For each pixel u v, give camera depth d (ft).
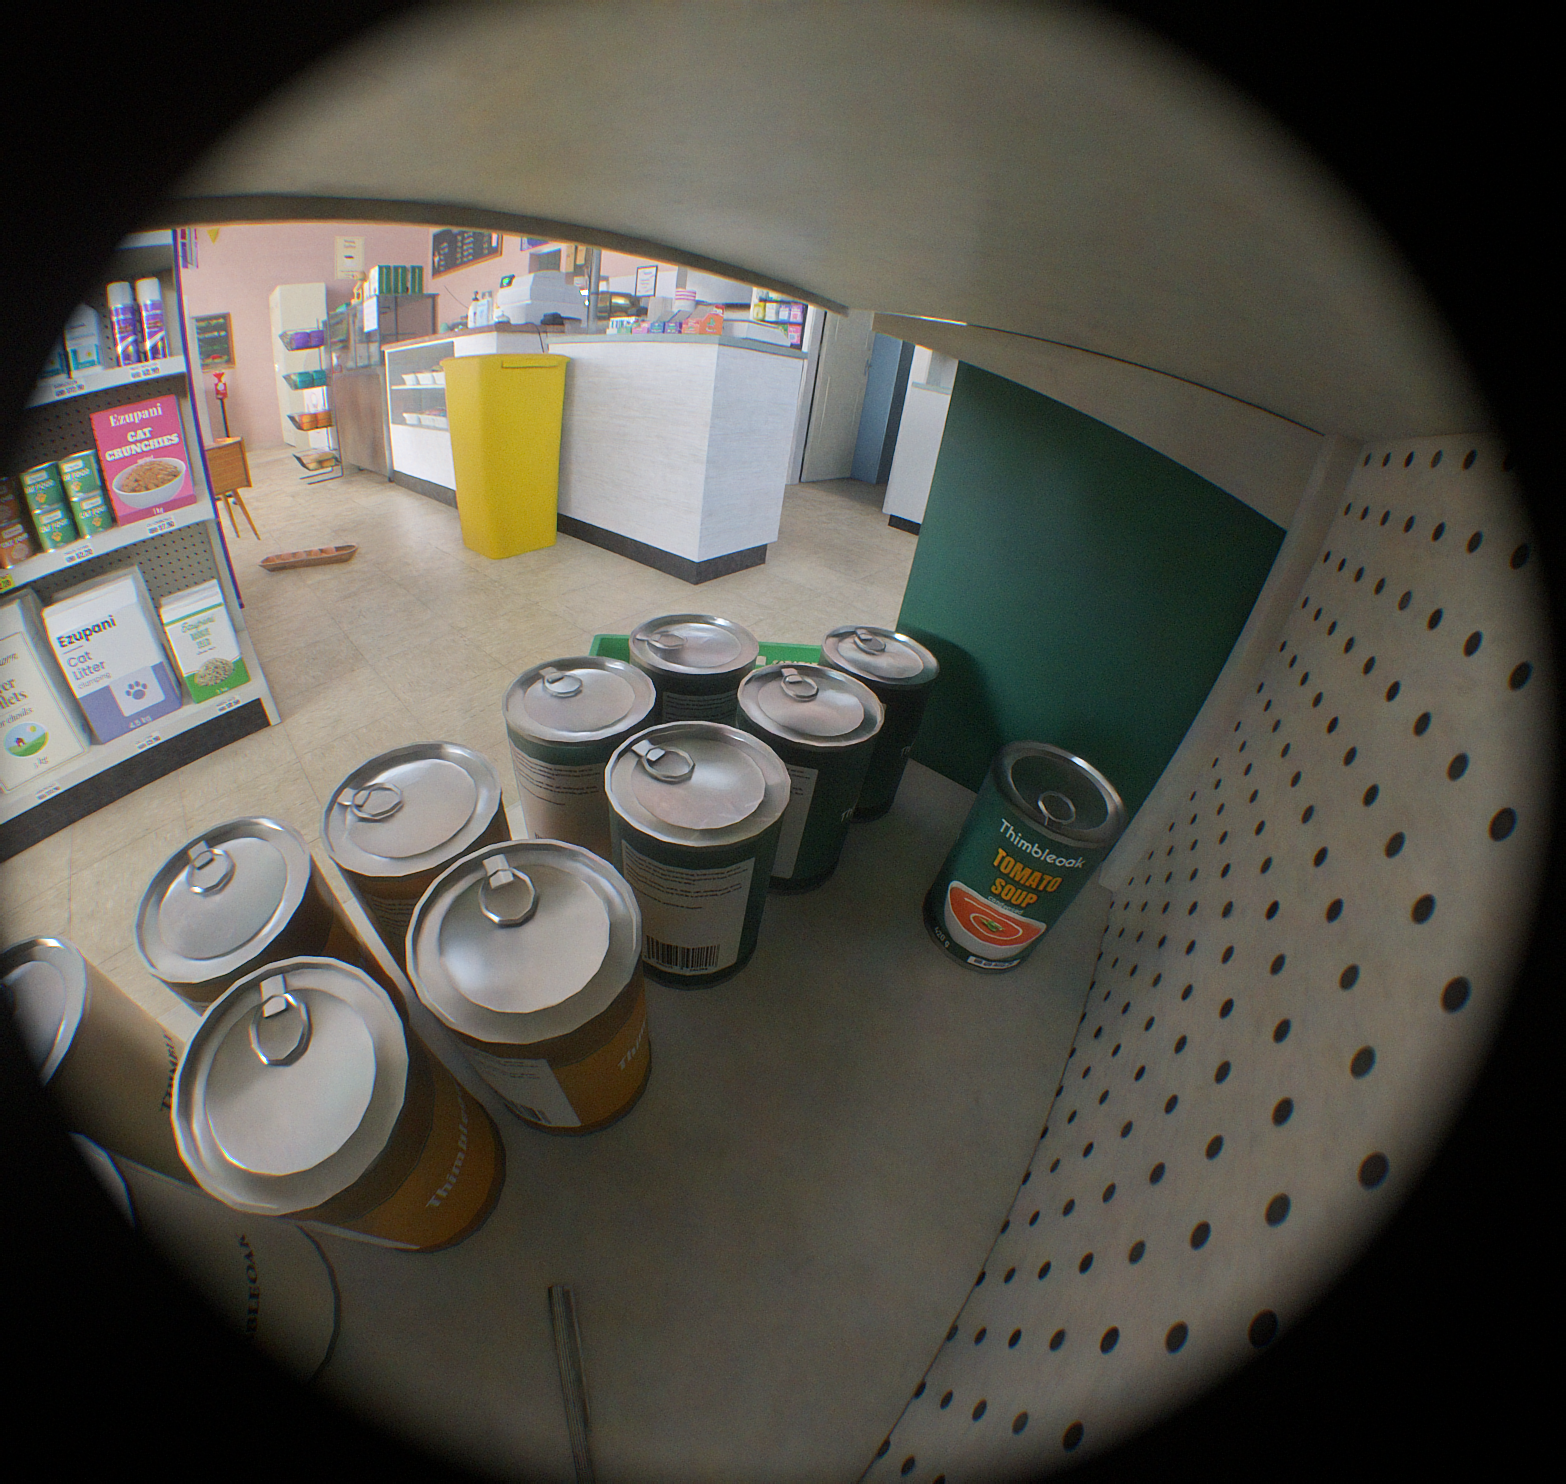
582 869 0.583
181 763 2.933
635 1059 0.591
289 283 14.120
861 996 0.858
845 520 10.505
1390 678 0.350
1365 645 0.415
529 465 6.396
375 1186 0.299
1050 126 0.179
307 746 3.428
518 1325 0.397
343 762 3.372
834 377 12.189
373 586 5.813
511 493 6.404
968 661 1.232
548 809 0.829
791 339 10.925
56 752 2.059
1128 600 0.947
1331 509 0.574
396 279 8.151
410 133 0.221
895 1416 0.349
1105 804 0.788
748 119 0.241
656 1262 0.493
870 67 0.166
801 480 13.385
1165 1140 0.377
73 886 1.925
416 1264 0.422
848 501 12.169
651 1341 0.411
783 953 0.914
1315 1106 0.227
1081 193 0.244
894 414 13.925
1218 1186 0.267
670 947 0.761
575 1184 0.558
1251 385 0.537
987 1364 0.330
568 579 6.417
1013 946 0.857
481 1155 0.486
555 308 7.027
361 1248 0.415
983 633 1.181
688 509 6.156
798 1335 0.433
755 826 0.675
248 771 3.096
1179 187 0.187
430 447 8.655
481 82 0.177
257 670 3.364
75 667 2.071
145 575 2.887
